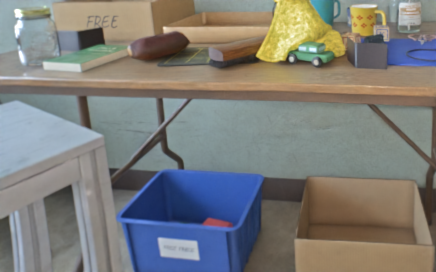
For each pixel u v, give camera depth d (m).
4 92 0.926
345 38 0.992
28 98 1.711
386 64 0.825
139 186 1.711
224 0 1.480
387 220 1.429
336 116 1.506
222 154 1.619
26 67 0.931
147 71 0.869
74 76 0.848
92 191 0.592
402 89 0.723
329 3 1.295
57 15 1.216
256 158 1.598
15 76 0.861
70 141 0.582
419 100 0.774
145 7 1.164
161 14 1.215
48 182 0.540
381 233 1.405
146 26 1.176
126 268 1.288
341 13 1.419
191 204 1.486
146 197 1.371
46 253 0.799
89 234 0.602
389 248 1.095
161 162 1.673
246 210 1.236
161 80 0.803
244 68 0.867
